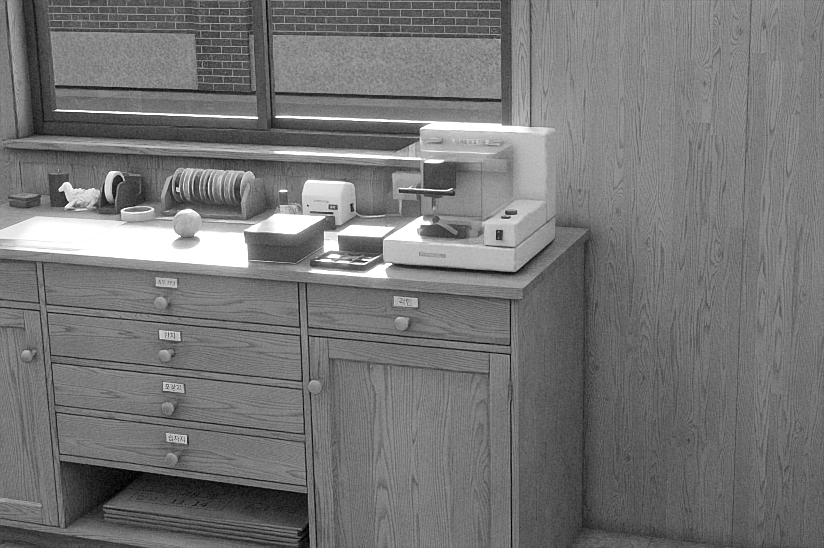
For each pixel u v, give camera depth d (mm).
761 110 3776
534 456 3686
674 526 4142
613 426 4133
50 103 4628
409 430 3652
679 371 4025
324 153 4227
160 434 3908
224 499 4131
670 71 3833
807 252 3824
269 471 3816
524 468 3606
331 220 4054
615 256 4009
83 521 4144
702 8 3765
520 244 3553
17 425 4081
